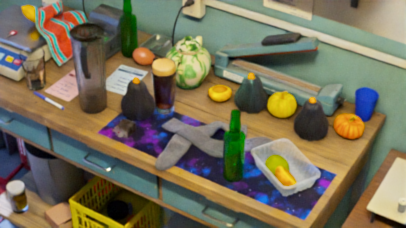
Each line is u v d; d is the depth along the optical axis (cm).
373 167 243.2
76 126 221.5
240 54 234.6
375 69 222.2
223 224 203.9
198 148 213.8
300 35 221.9
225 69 238.8
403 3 204.8
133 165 217.8
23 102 231.0
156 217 276.9
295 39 219.7
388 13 209.3
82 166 233.3
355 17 216.3
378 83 224.3
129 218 282.9
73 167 282.3
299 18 227.6
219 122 220.2
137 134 218.6
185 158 210.2
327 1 218.7
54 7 256.4
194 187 203.3
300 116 215.7
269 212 193.2
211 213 210.0
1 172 334.7
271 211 193.5
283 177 194.4
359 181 243.0
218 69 240.3
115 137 217.4
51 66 247.8
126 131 215.1
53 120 223.7
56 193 286.9
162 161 207.8
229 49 236.5
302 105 229.2
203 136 216.1
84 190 272.7
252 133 219.9
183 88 237.2
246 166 207.7
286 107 221.8
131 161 212.6
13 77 238.9
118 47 253.9
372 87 226.4
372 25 214.5
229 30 245.7
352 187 246.2
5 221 309.3
